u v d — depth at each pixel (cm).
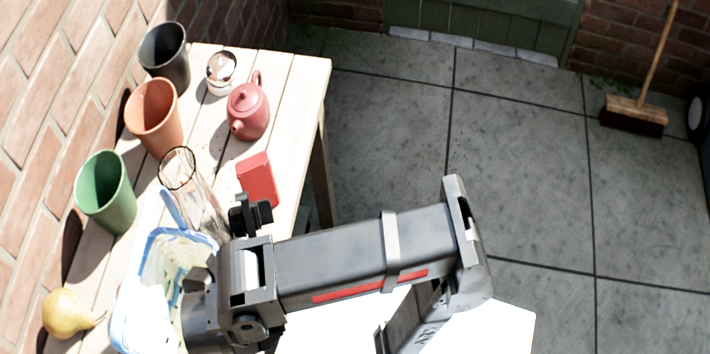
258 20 179.6
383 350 71.2
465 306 52.5
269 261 46.3
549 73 199.1
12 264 71.4
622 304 151.9
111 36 94.1
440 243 46.0
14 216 71.1
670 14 146.3
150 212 63.9
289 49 212.0
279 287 45.5
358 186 179.2
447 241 46.1
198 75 106.3
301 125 98.1
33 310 77.5
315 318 89.0
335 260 46.3
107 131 97.3
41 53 73.5
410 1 196.4
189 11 126.4
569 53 193.7
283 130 97.8
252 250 47.5
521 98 193.6
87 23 85.1
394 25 215.6
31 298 76.9
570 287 156.4
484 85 197.5
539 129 186.3
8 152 68.2
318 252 46.8
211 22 140.9
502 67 201.6
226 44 154.5
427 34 212.0
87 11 84.5
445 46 208.1
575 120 187.5
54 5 74.7
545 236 165.8
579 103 191.2
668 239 160.8
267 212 62.3
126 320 69.9
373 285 47.5
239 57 107.8
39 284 79.2
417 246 46.1
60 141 82.2
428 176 179.5
